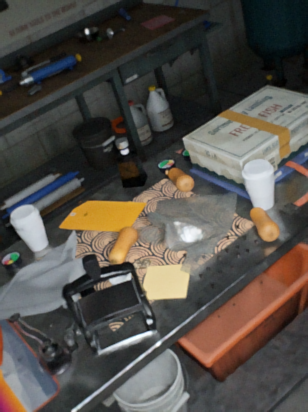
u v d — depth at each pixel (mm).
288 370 1929
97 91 3798
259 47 4034
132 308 1297
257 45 4038
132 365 1304
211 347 2084
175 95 4215
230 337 1806
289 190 1679
